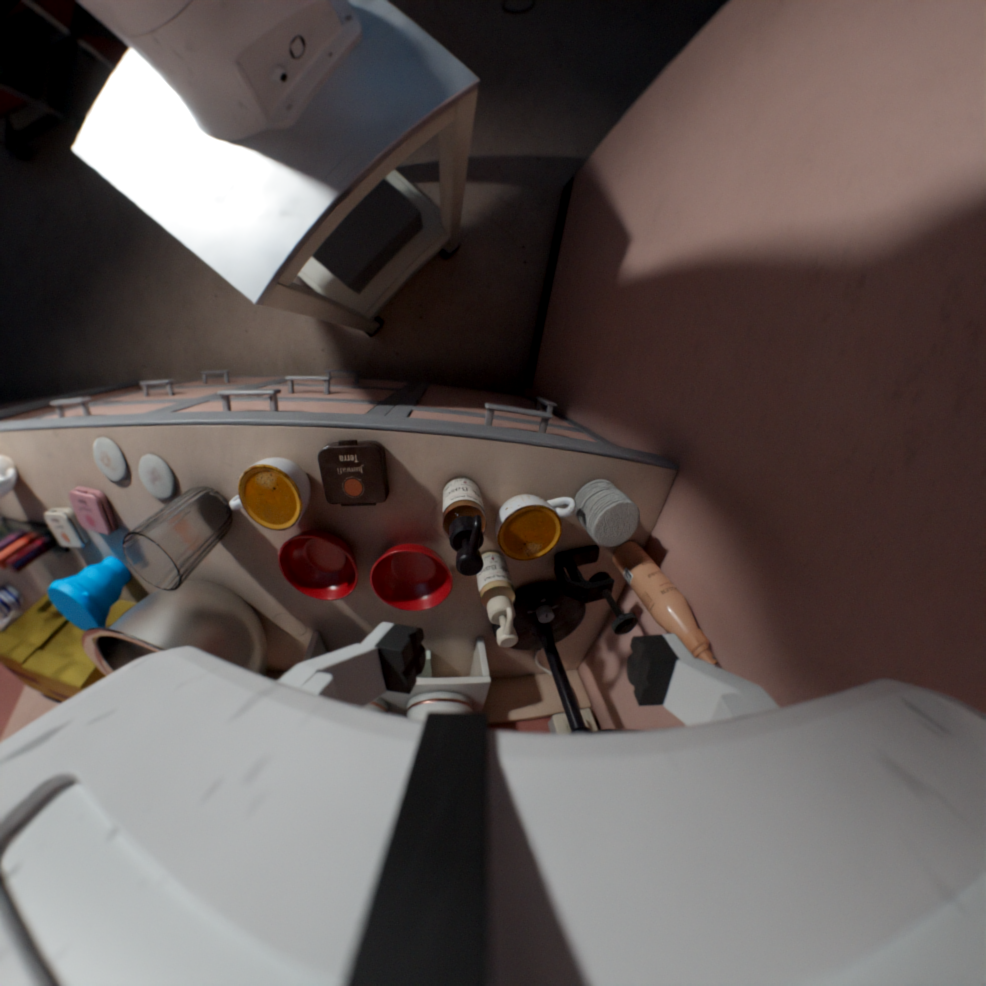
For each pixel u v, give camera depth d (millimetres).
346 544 278
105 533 194
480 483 291
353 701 71
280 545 279
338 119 147
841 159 79
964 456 67
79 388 531
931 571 84
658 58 364
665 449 355
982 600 54
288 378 449
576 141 567
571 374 644
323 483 241
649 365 380
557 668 326
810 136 89
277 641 354
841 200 95
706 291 261
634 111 293
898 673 92
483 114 489
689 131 206
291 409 353
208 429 201
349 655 71
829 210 107
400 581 327
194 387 483
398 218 454
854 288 113
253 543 270
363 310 620
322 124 146
